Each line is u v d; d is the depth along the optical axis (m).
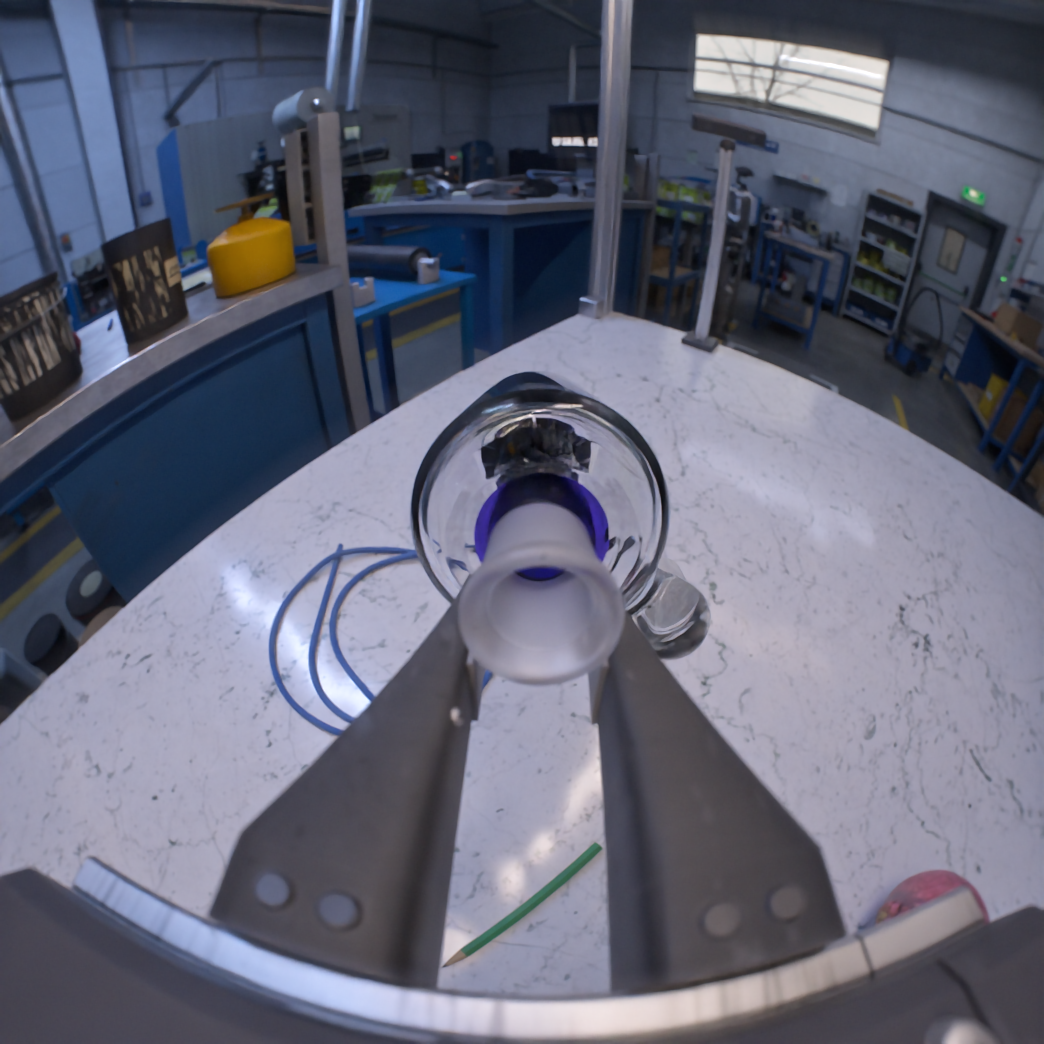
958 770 0.199
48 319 0.305
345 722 0.270
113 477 0.469
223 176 1.886
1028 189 1.854
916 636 0.304
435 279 0.999
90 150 1.658
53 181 1.701
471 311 1.101
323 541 0.390
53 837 0.146
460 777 0.060
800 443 0.532
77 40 1.055
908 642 0.300
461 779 0.061
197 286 0.637
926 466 0.521
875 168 3.012
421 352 2.485
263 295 0.537
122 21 1.303
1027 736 0.197
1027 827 0.142
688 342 0.743
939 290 3.439
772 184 4.043
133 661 0.276
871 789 0.211
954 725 0.229
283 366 0.670
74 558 1.267
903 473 0.500
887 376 2.889
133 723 0.236
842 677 0.286
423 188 3.342
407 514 0.418
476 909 0.184
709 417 0.562
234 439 0.646
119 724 0.231
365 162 2.467
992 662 0.264
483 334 1.856
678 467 0.478
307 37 2.667
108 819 0.173
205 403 0.571
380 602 0.345
